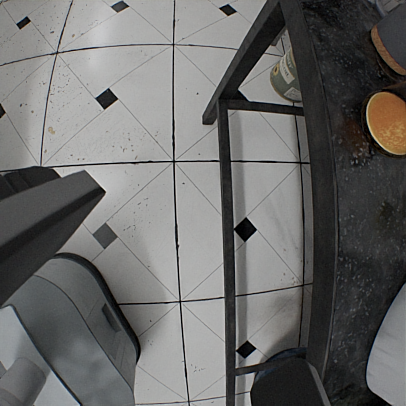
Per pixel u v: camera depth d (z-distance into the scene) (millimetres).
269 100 900
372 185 233
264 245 874
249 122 881
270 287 874
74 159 768
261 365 634
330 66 231
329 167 228
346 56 237
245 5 907
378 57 250
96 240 774
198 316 823
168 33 840
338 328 221
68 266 635
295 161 908
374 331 232
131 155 804
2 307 438
